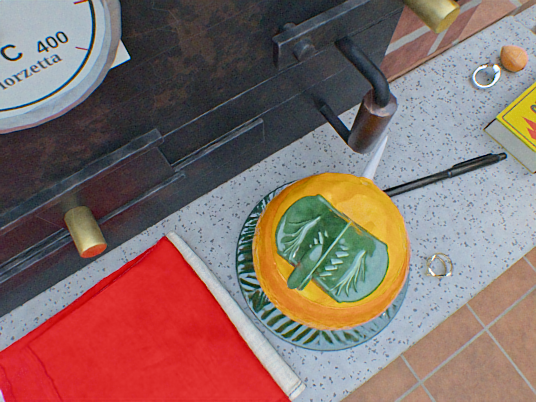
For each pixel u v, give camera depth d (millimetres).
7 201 171
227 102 213
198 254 293
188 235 299
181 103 189
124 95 160
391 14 233
